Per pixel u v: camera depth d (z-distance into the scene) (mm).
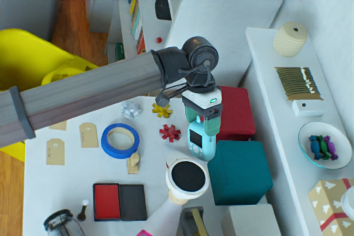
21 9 2651
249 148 1646
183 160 1319
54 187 1545
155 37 2075
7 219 2242
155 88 1261
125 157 1654
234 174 1575
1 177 2341
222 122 1692
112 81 1208
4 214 2251
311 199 1206
